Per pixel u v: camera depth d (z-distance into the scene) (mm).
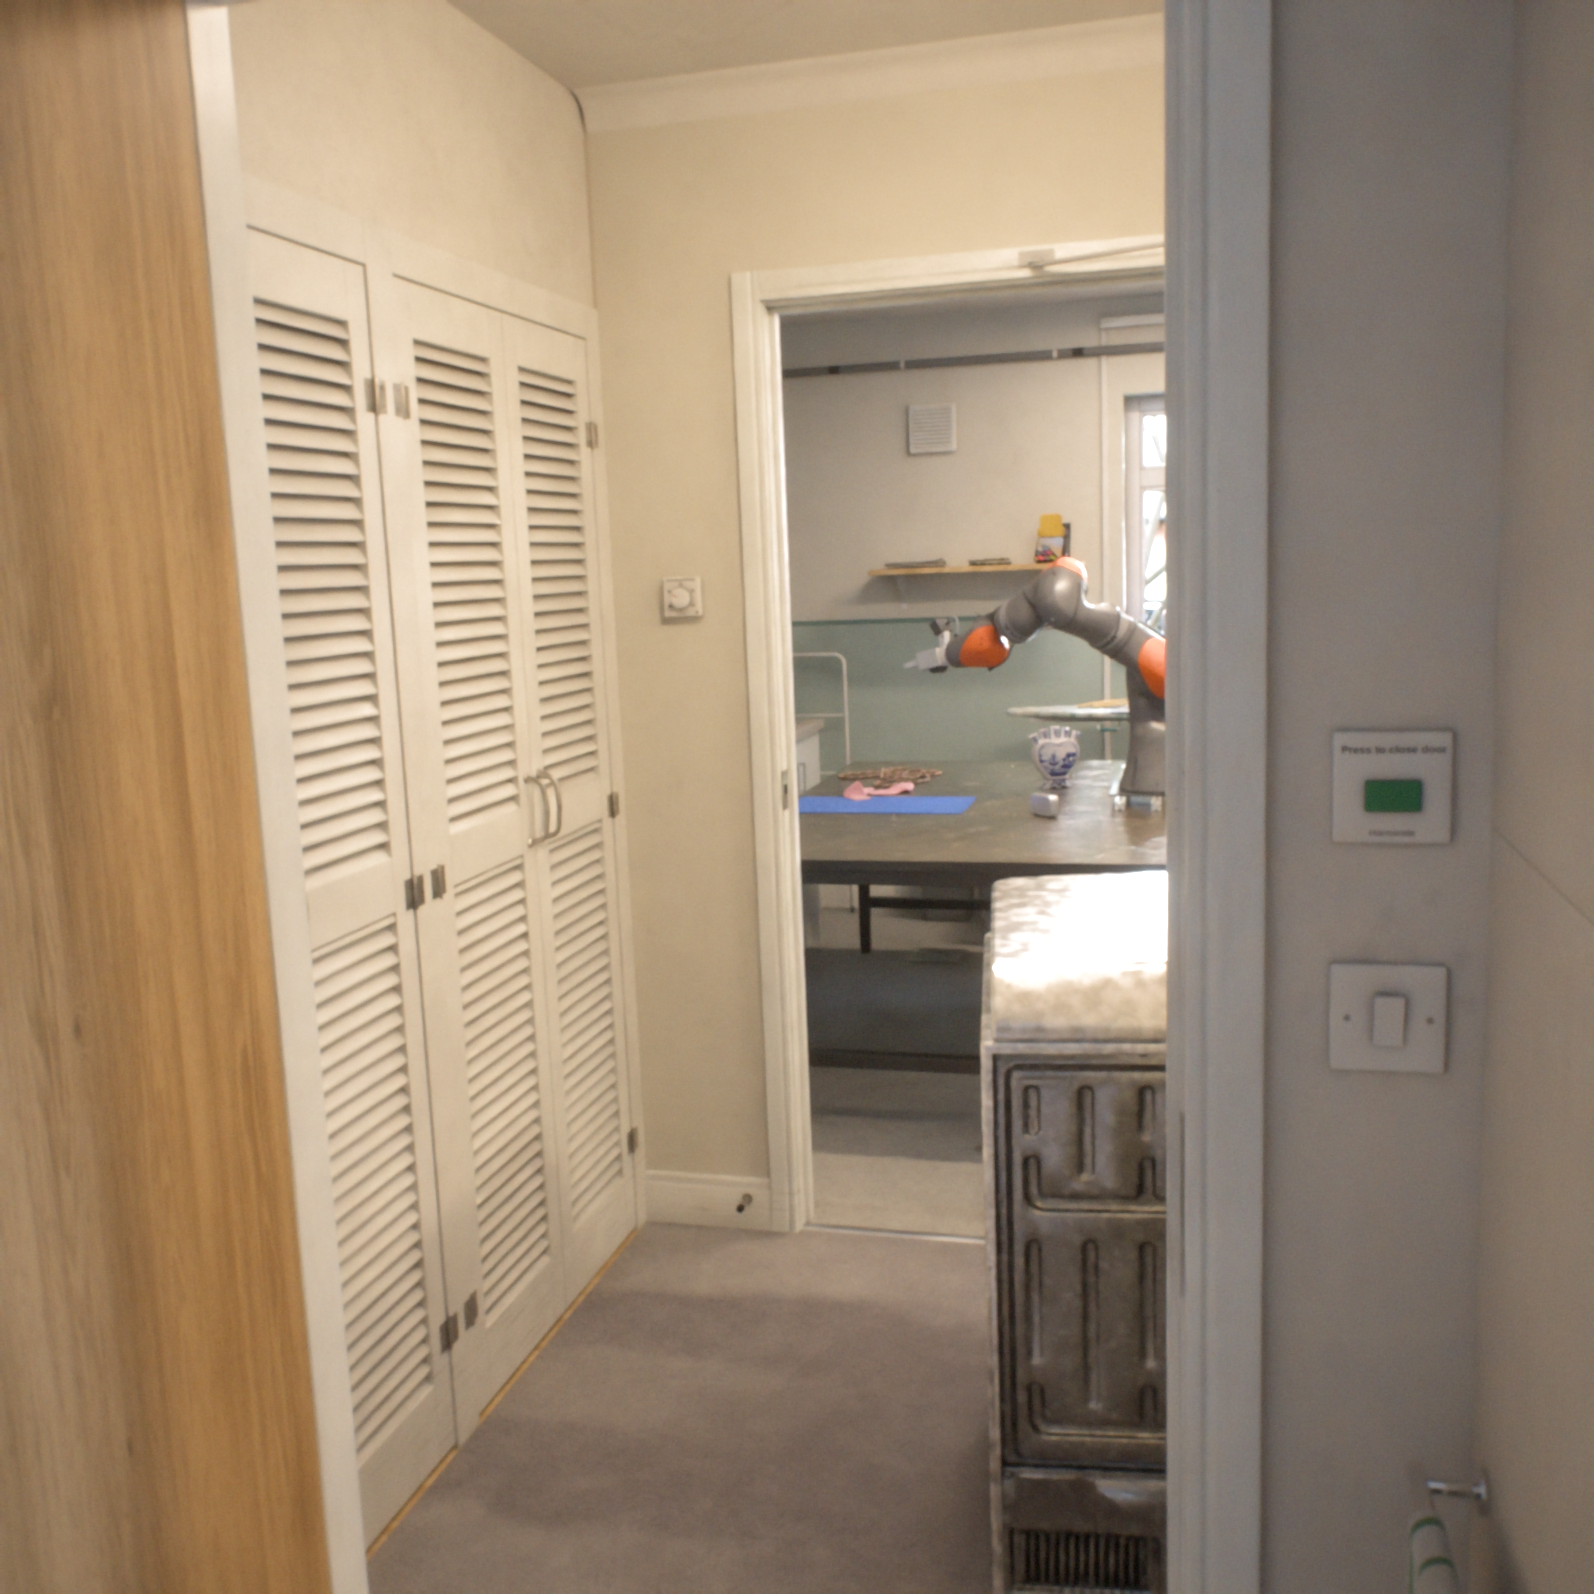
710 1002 3455
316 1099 1576
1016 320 6147
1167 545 1209
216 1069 1340
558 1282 3086
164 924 1275
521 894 2927
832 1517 2434
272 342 2138
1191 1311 1236
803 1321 3065
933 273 3063
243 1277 1377
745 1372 2881
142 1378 1253
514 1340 2889
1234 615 1143
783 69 3041
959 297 3119
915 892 6613
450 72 2650
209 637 1327
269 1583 1417
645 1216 3557
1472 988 1157
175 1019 1289
